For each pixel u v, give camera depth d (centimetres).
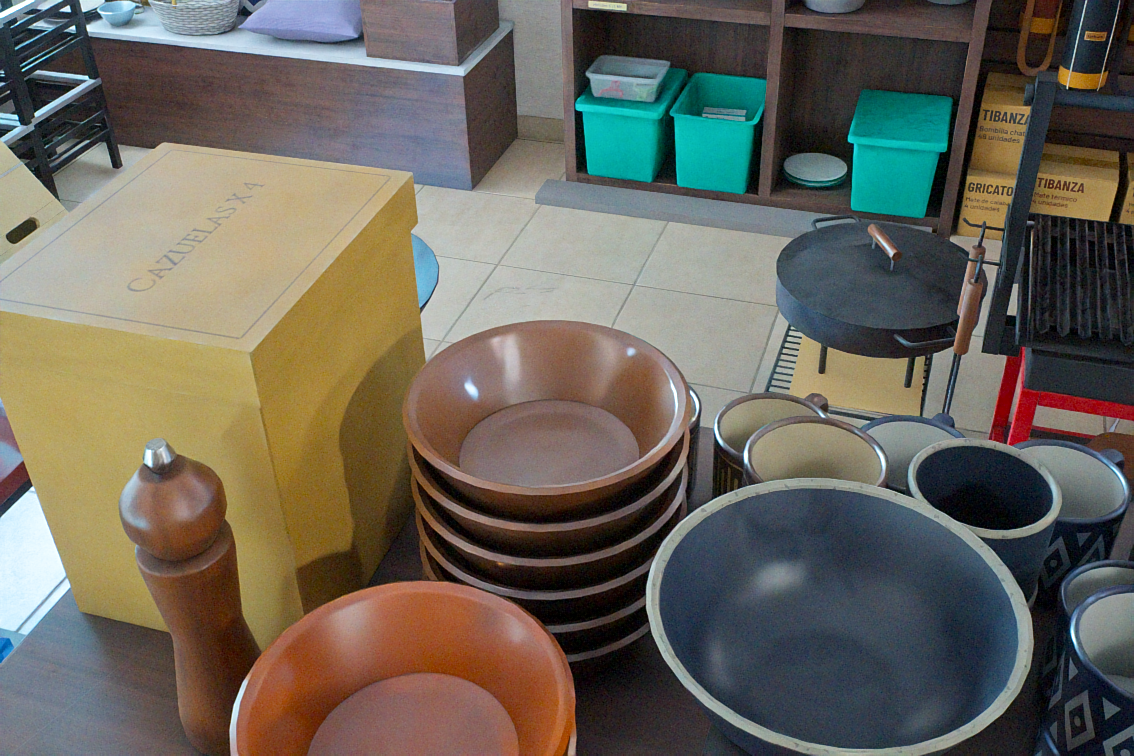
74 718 72.1
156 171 77.2
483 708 61.7
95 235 70.6
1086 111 348.0
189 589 61.9
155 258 68.2
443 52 357.7
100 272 67.1
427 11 351.8
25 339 64.9
